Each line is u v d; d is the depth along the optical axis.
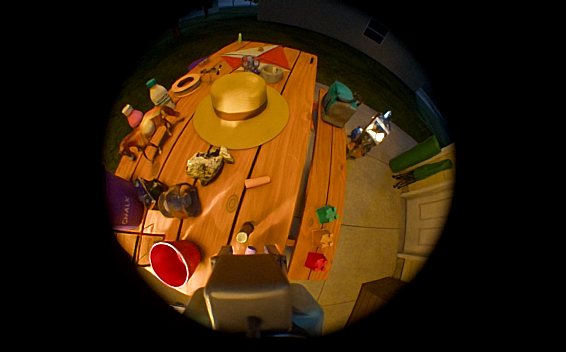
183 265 0.197
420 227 0.828
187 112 0.377
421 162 1.004
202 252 0.233
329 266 0.503
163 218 0.241
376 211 1.115
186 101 0.397
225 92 0.284
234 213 0.288
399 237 1.013
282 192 0.326
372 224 1.051
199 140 0.344
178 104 0.387
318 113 0.884
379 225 1.055
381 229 1.038
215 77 0.472
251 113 0.349
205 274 0.210
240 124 0.363
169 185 0.278
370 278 0.799
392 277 0.787
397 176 1.365
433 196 0.780
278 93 0.467
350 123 1.543
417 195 1.019
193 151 0.328
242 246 0.259
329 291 0.743
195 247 0.226
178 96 0.402
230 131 0.356
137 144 0.200
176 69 1.591
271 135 0.382
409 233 0.958
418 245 0.742
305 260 0.508
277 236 0.282
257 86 0.310
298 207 1.033
